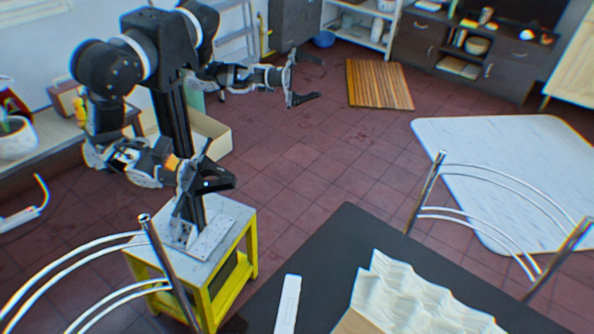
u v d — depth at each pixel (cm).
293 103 101.0
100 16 196.6
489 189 220.4
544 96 284.6
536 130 270.1
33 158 155.1
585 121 285.6
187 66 95.1
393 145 251.5
